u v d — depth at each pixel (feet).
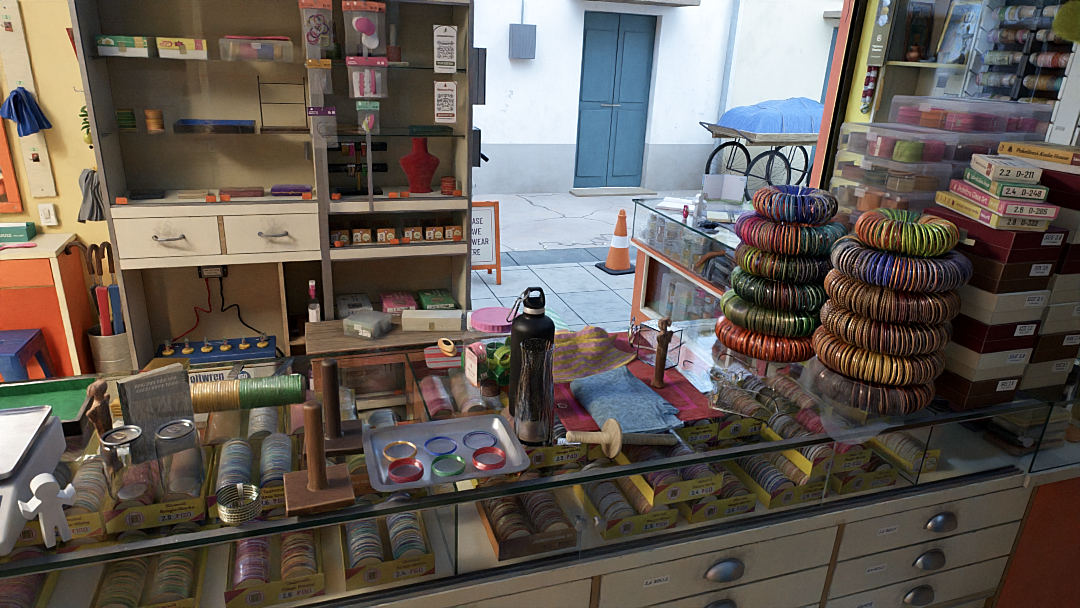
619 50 27.306
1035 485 5.772
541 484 4.125
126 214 8.940
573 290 16.996
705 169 28.544
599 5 26.044
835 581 5.407
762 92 29.552
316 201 9.653
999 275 4.907
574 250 20.343
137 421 4.029
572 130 27.431
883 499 5.263
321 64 8.909
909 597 5.765
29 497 3.568
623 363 5.703
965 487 5.521
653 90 28.073
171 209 9.089
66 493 3.465
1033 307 5.097
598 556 4.519
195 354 10.112
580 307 15.910
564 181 28.082
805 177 31.810
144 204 8.979
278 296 11.031
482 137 26.380
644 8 26.635
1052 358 5.583
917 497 5.366
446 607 4.252
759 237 5.545
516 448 4.336
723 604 5.029
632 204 26.756
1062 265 5.252
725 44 28.233
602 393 4.971
